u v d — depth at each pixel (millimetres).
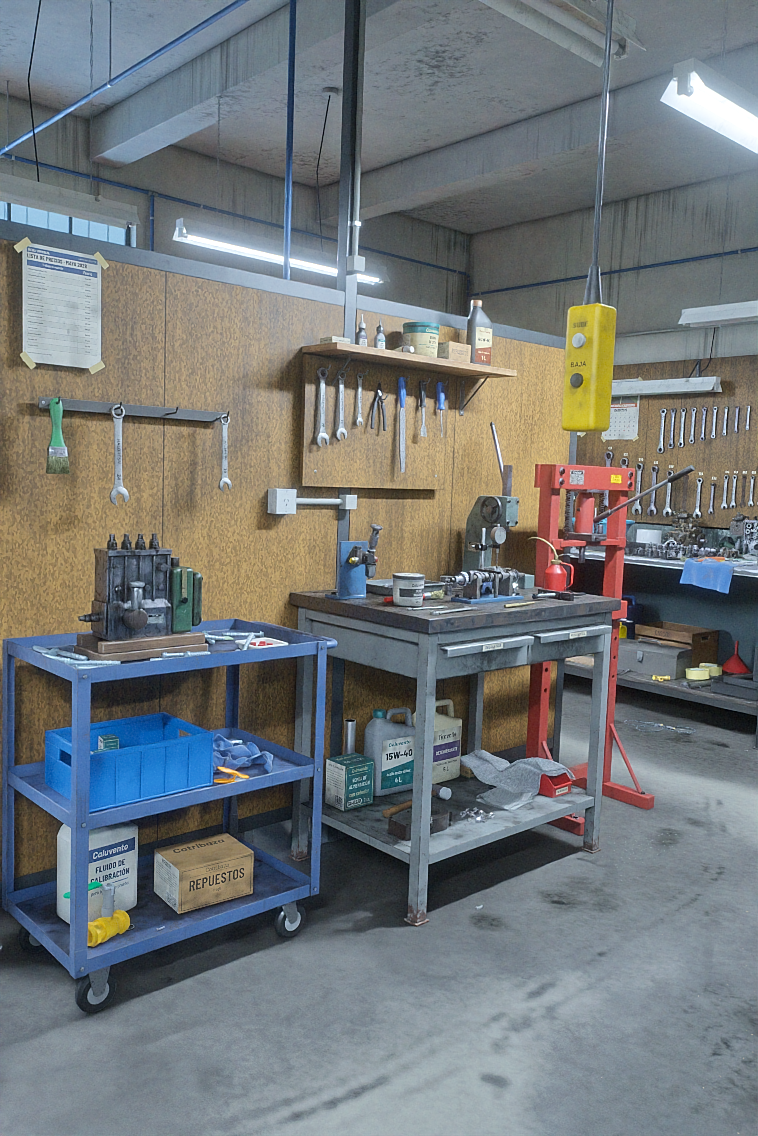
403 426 3246
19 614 2467
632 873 3114
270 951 2520
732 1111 1951
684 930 2731
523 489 3816
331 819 2975
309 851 3193
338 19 3589
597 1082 2026
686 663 5378
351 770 3035
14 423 2412
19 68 4559
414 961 2496
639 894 2957
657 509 6114
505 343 3658
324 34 3654
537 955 2553
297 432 3021
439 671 2663
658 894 2963
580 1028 2221
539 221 6790
